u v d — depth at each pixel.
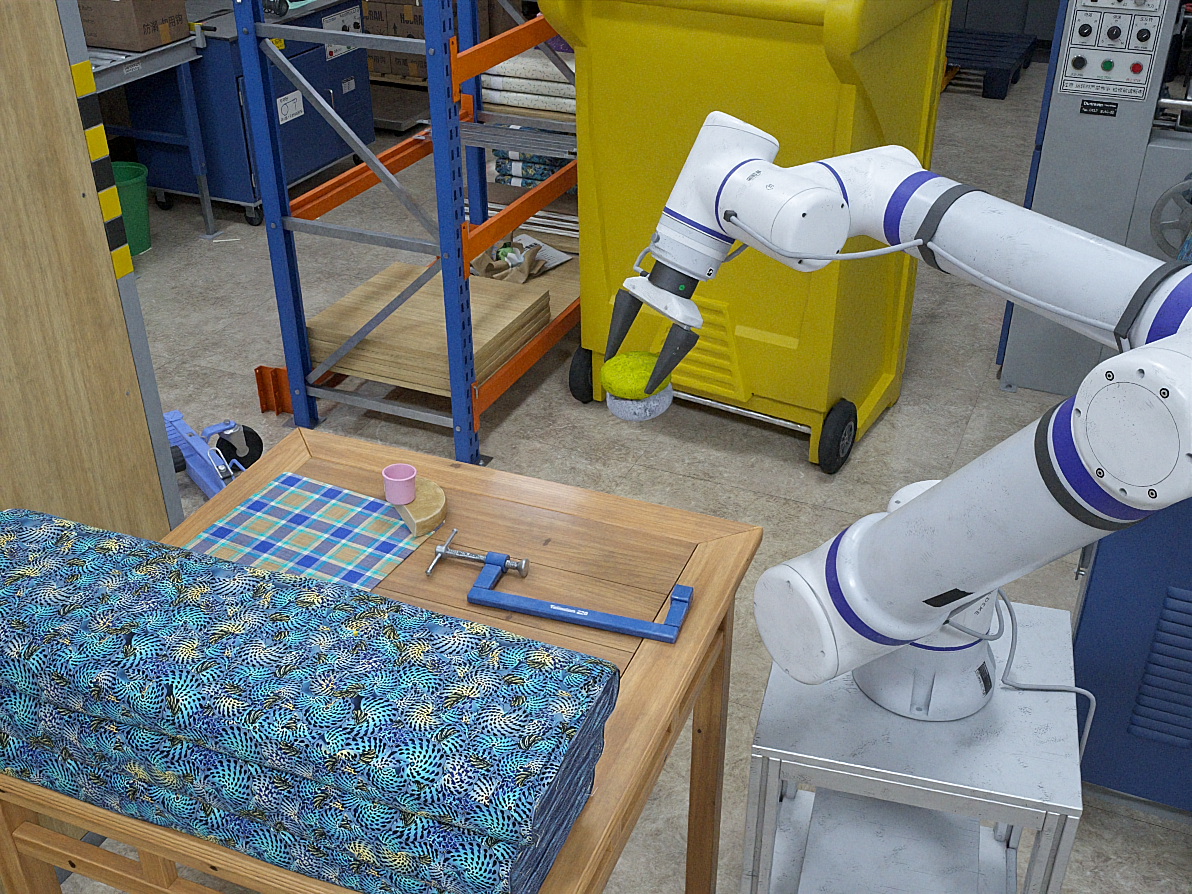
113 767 1.316
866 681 1.758
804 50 2.895
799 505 3.300
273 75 4.876
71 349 2.020
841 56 2.725
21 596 1.363
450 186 3.055
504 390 3.566
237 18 3.077
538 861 1.223
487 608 1.684
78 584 1.381
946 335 4.162
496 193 4.536
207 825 1.309
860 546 1.483
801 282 3.182
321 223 3.313
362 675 1.251
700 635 1.633
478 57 3.044
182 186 5.057
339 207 5.229
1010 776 1.635
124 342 2.126
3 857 1.580
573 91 4.081
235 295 4.471
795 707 1.748
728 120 1.548
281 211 3.379
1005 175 5.525
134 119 4.994
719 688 1.933
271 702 1.218
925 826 2.043
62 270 1.969
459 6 4.007
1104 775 2.312
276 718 1.205
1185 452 1.024
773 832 1.758
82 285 2.013
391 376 3.512
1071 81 3.376
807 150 3.006
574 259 4.240
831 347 3.201
